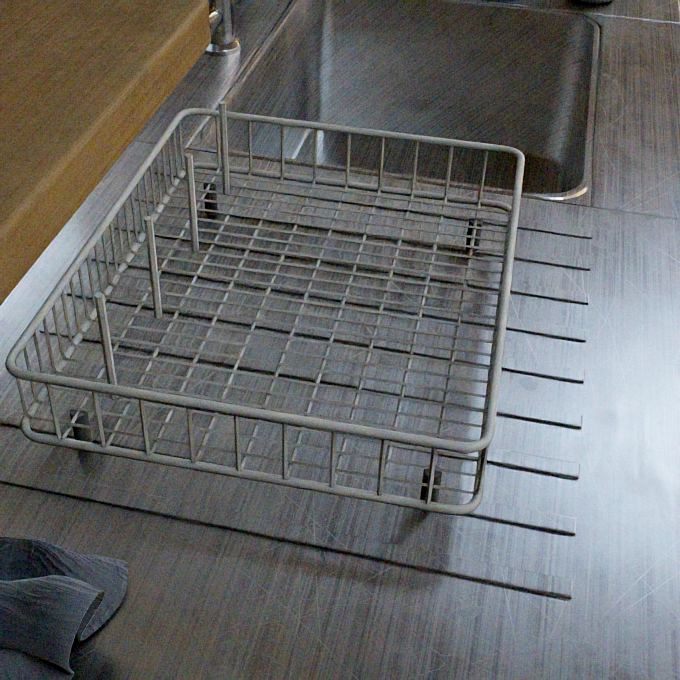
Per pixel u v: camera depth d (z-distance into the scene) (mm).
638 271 870
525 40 1348
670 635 588
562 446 704
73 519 641
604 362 775
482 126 1440
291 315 809
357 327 799
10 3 343
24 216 246
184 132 1038
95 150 280
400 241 838
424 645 577
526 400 740
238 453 620
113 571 602
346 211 931
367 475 631
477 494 621
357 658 570
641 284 856
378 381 747
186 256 868
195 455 644
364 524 645
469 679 561
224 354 716
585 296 837
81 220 906
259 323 796
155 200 848
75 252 867
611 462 694
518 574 615
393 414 724
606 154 1028
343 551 626
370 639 579
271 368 755
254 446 695
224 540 632
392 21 1374
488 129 1441
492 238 840
